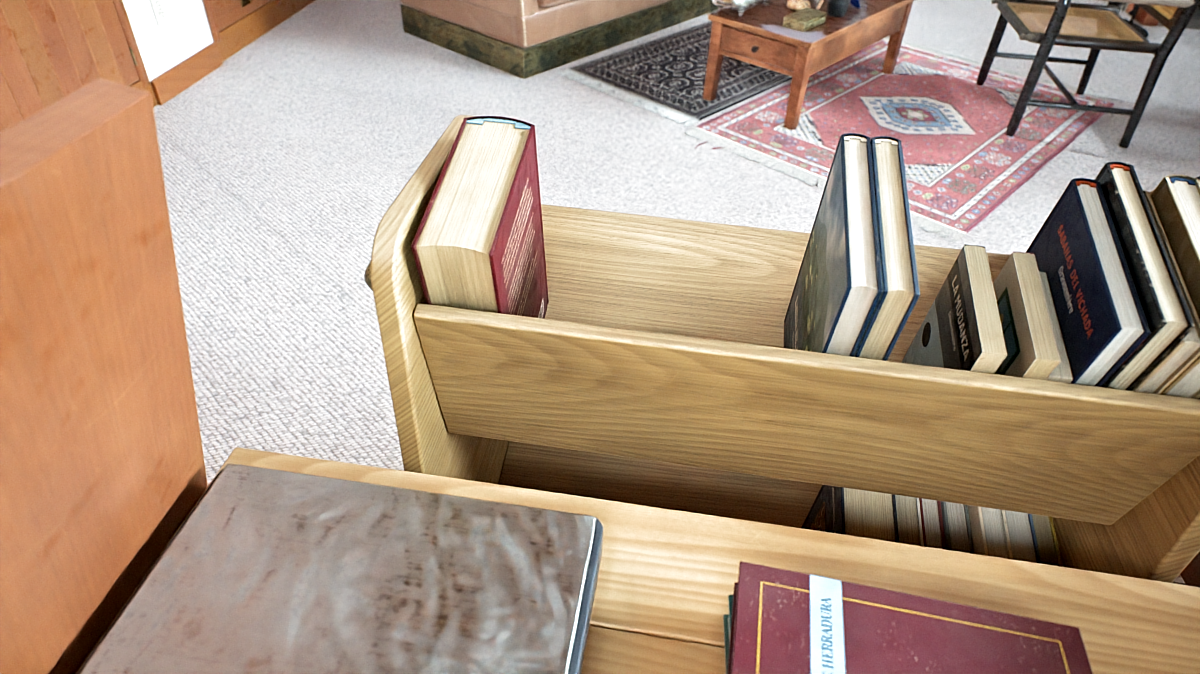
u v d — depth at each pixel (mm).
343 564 537
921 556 607
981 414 609
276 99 3005
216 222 2301
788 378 612
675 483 1051
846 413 637
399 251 581
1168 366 562
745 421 670
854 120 3037
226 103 2958
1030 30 2829
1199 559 886
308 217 2342
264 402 1728
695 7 3947
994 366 584
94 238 410
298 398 1741
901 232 578
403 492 587
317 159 2634
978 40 3863
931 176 2688
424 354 668
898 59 3595
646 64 3433
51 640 476
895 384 596
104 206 410
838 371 595
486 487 645
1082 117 3136
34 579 442
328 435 1658
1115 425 594
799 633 491
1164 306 534
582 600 528
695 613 562
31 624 451
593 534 565
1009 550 764
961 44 3807
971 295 608
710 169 2683
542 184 2556
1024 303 601
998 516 789
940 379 586
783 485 1049
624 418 697
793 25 2832
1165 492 644
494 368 666
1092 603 581
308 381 1785
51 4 2412
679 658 535
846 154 631
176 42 2985
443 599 519
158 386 516
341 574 531
